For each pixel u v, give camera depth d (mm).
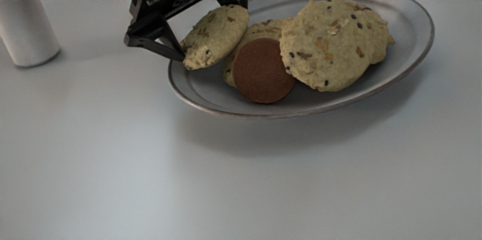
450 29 686
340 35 573
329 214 486
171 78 631
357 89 592
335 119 591
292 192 517
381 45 609
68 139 664
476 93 577
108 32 886
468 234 440
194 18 863
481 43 648
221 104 602
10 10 786
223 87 652
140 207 543
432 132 543
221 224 503
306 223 483
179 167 580
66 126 688
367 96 531
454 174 494
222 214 513
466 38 663
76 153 638
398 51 620
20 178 621
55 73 810
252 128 608
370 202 488
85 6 996
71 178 602
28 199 589
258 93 609
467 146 518
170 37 636
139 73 758
